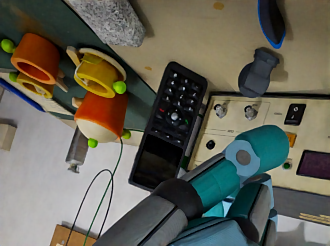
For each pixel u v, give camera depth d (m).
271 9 0.237
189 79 0.379
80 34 0.376
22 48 0.403
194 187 0.129
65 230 0.885
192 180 0.130
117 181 0.846
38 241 0.959
